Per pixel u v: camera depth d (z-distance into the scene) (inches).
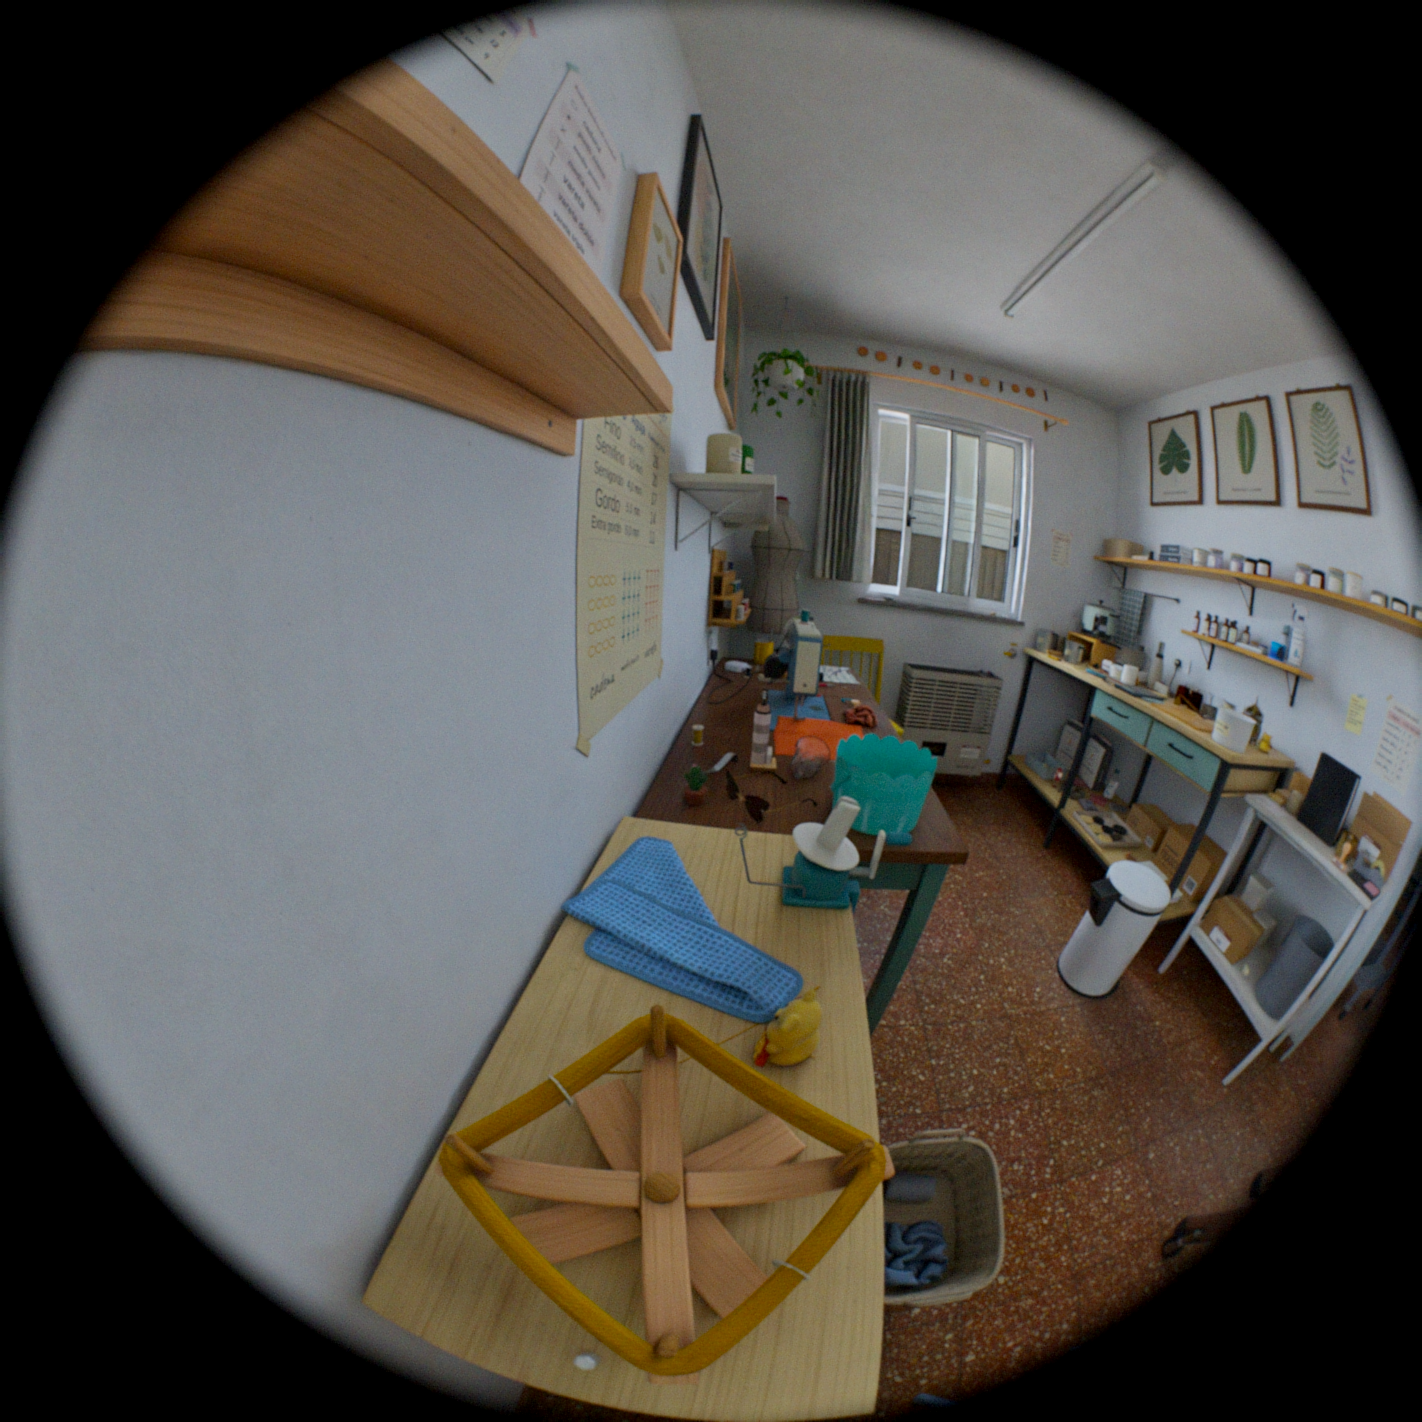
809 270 50.03
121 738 2.57
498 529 12.77
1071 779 68.60
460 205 2.91
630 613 27.62
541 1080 11.32
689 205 20.59
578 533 18.65
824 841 20.51
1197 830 35.33
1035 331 49.25
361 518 7.32
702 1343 2.59
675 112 12.94
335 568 6.93
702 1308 4.30
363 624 8.03
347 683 7.76
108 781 2.28
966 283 43.03
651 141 12.54
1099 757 75.37
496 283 5.38
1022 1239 13.52
